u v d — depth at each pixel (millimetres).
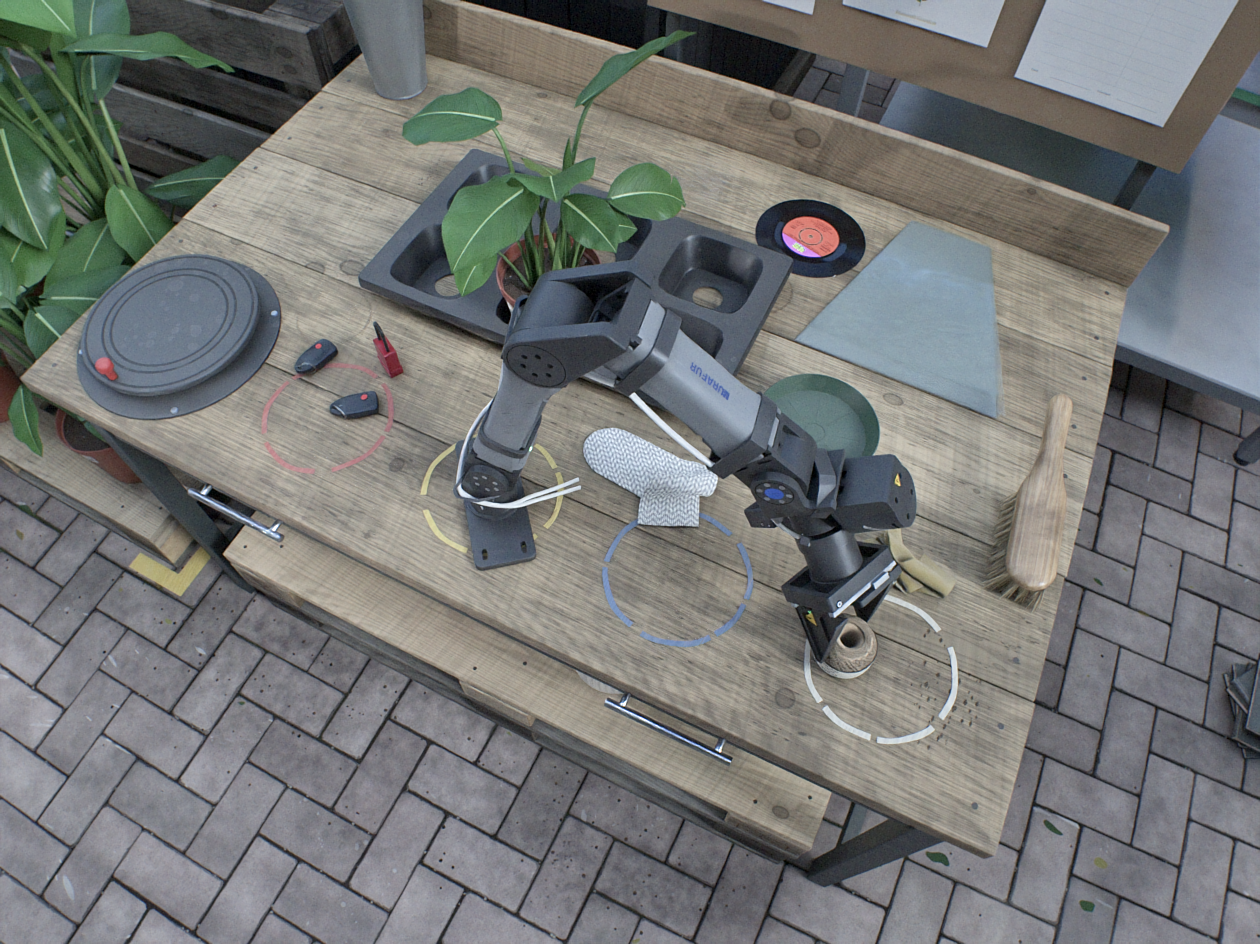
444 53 1541
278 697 1746
